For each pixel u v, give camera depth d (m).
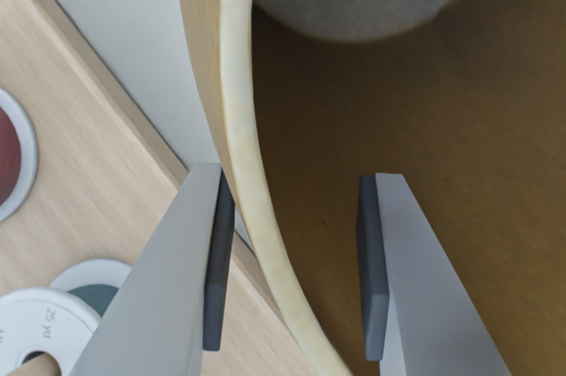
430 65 0.287
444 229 0.237
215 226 0.147
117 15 0.373
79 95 0.358
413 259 0.139
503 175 0.255
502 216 0.243
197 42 0.147
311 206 0.215
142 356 0.115
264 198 0.131
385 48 0.294
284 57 0.274
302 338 0.138
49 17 0.361
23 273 0.370
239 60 0.126
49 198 0.365
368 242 0.146
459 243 0.234
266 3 0.286
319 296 0.170
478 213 0.244
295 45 0.283
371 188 0.160
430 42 0.293
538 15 0.282
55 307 0.317
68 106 0.359
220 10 0.124
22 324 0.321
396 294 0.131
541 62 0.275
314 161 0.237
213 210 0.149
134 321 0.121
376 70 0.286
